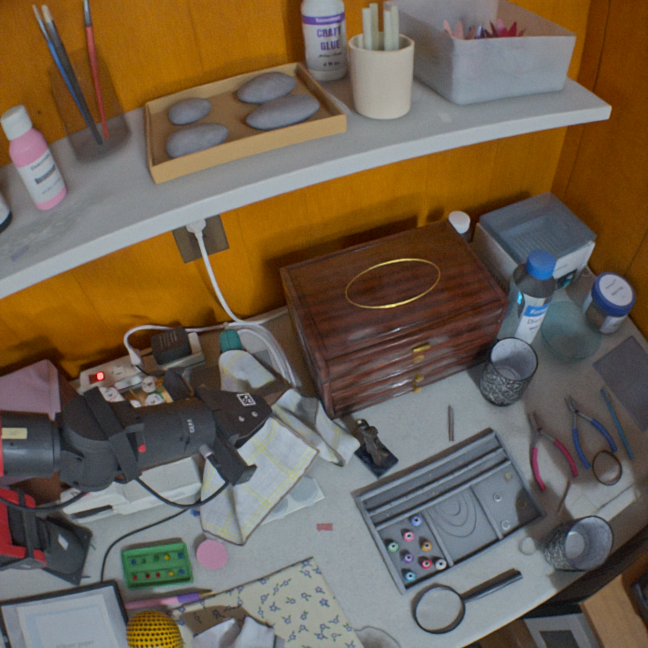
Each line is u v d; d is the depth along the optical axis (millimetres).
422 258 635
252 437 518
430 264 628
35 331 649
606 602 407
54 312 640
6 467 302
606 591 416
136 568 540
